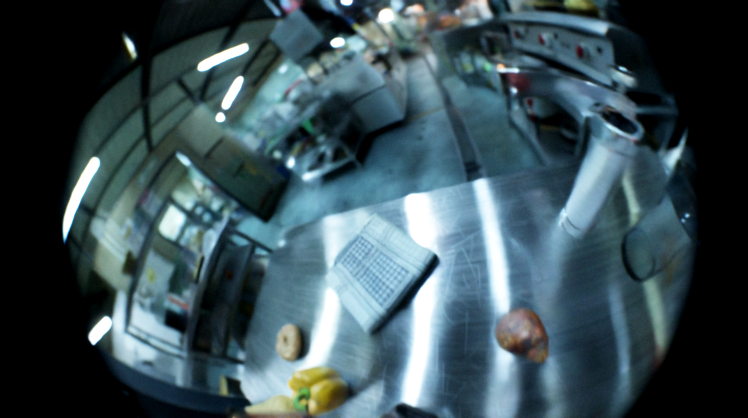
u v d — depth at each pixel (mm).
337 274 336
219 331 528
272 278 500
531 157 962
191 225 3195
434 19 3368
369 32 5907
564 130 647
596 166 88
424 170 1454
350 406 183
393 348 226
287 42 1205
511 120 1144
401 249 303
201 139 1751
